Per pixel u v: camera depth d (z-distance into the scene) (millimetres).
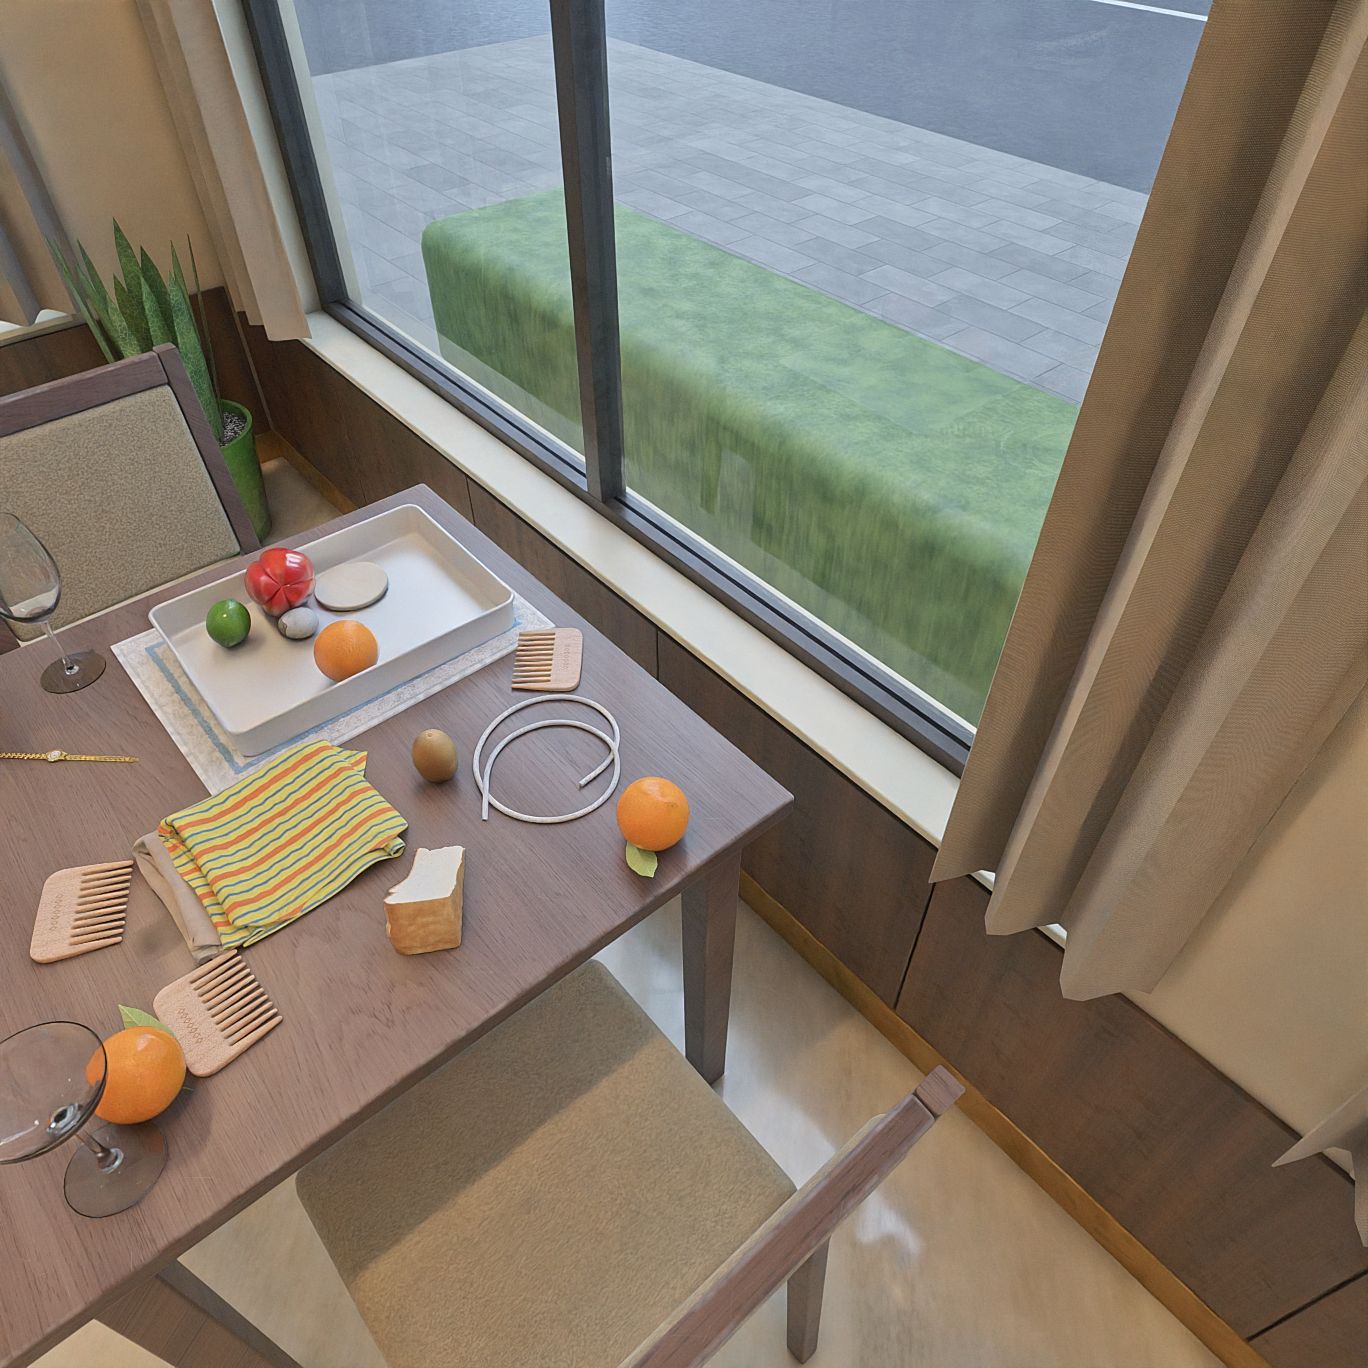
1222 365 674
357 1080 888
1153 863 929
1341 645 746
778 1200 1087
